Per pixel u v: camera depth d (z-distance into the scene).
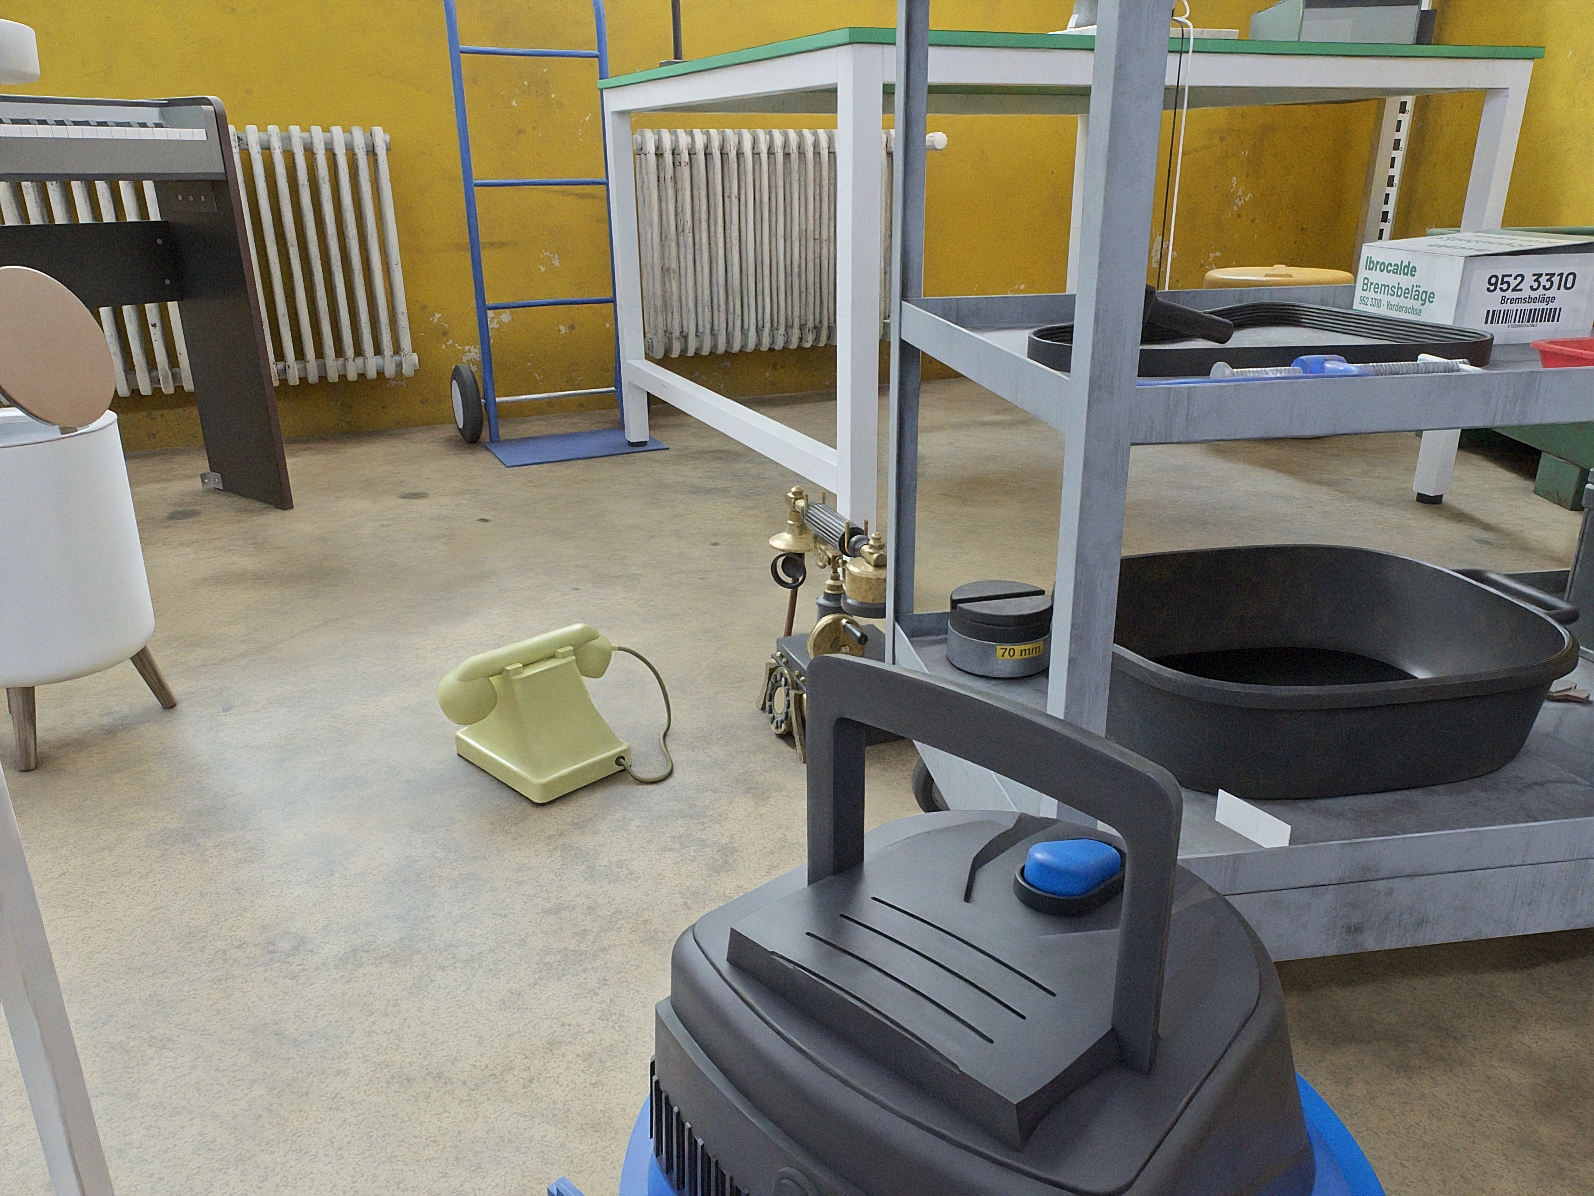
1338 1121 0.624
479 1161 0.874
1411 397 0.734
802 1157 0.474
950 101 3.061
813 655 1.418
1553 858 0.881
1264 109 4.112
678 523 2.389
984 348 0.890
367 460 2.907
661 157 3.201
